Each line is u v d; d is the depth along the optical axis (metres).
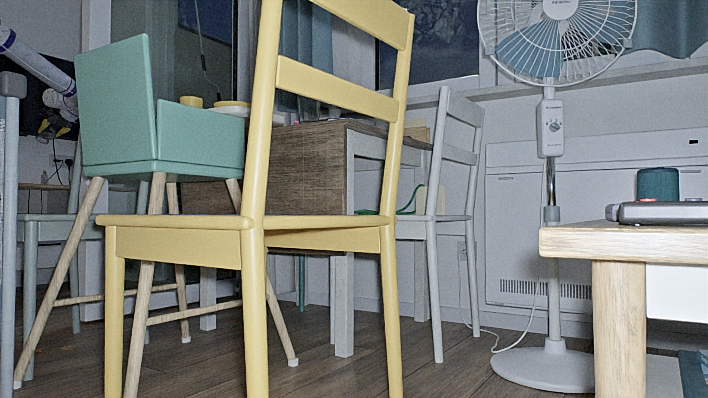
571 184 1.587
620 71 1.609
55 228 1.370
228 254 0.686
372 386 1.255
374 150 1.685
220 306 1.242
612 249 0.356
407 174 2.146
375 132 1.614
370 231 0.978
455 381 1.294
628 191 1.499
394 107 0.924
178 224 0.730
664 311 0.382
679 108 1.610
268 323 1.974
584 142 1.580
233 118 1.361
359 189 2.279
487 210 1.735
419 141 1.911
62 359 1.482
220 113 1.322
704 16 1.395
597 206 1.544
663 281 0.383
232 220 0.659
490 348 1.612
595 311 0.406
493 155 1.740
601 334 0.398
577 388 1.197
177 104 1.203
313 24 2.120
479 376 1.334
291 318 2.069
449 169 2.040
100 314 1.990
